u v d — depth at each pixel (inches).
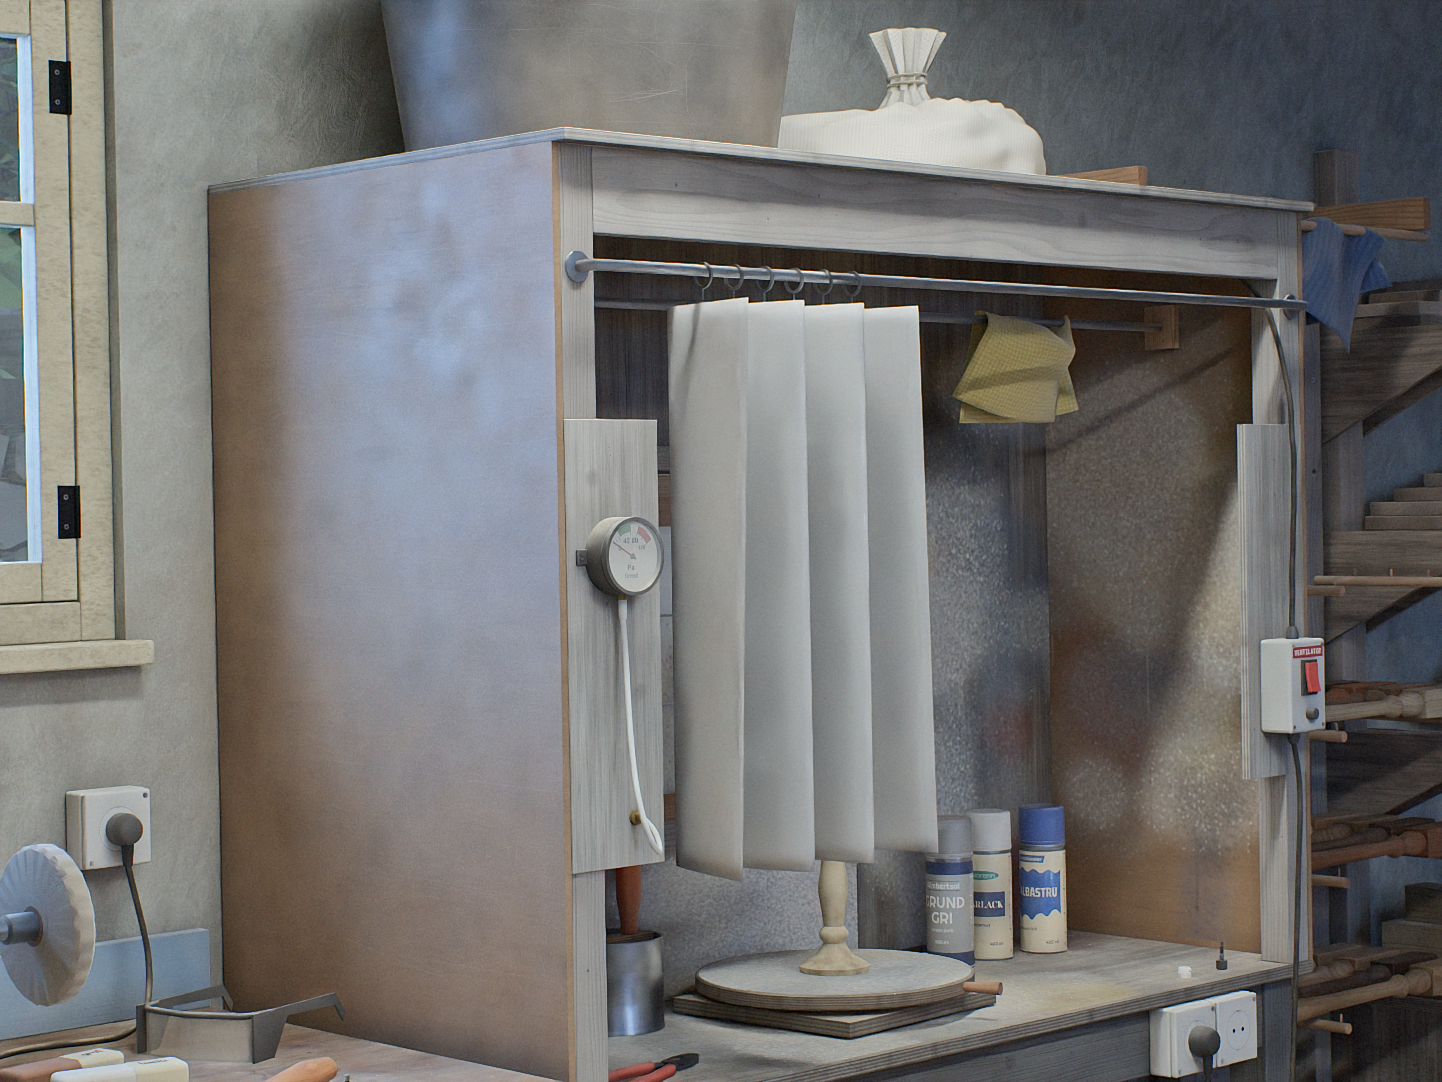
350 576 122.09
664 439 139.25
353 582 121.94
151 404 127.43
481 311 115.22
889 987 130.61
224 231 128.47
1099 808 157.22
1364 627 191.14
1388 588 186.24
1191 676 152.46
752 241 119.52
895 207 125.68
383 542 120.33
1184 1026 138.92
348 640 122.29
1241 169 184.65
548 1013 113.11
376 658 120.86
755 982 132.60
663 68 119.87
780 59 125.32
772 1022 130.93
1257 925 149.71
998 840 149.04
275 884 126.66
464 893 116.84
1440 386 187.16
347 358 121.91
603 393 136.49
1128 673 155.55
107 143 126.67
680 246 140.04
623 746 114.29
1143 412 154.44
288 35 132.67
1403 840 174.54
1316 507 185.80
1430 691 175.61
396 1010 120.38
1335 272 171.69
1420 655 199.09
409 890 119.54
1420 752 184.75
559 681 112.18
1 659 120.86
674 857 139.59
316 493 123.76
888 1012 130.07
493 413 114.80
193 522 128.94
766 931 143.98
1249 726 143.80
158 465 127.67
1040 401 145.48
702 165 117.52
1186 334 152.23
